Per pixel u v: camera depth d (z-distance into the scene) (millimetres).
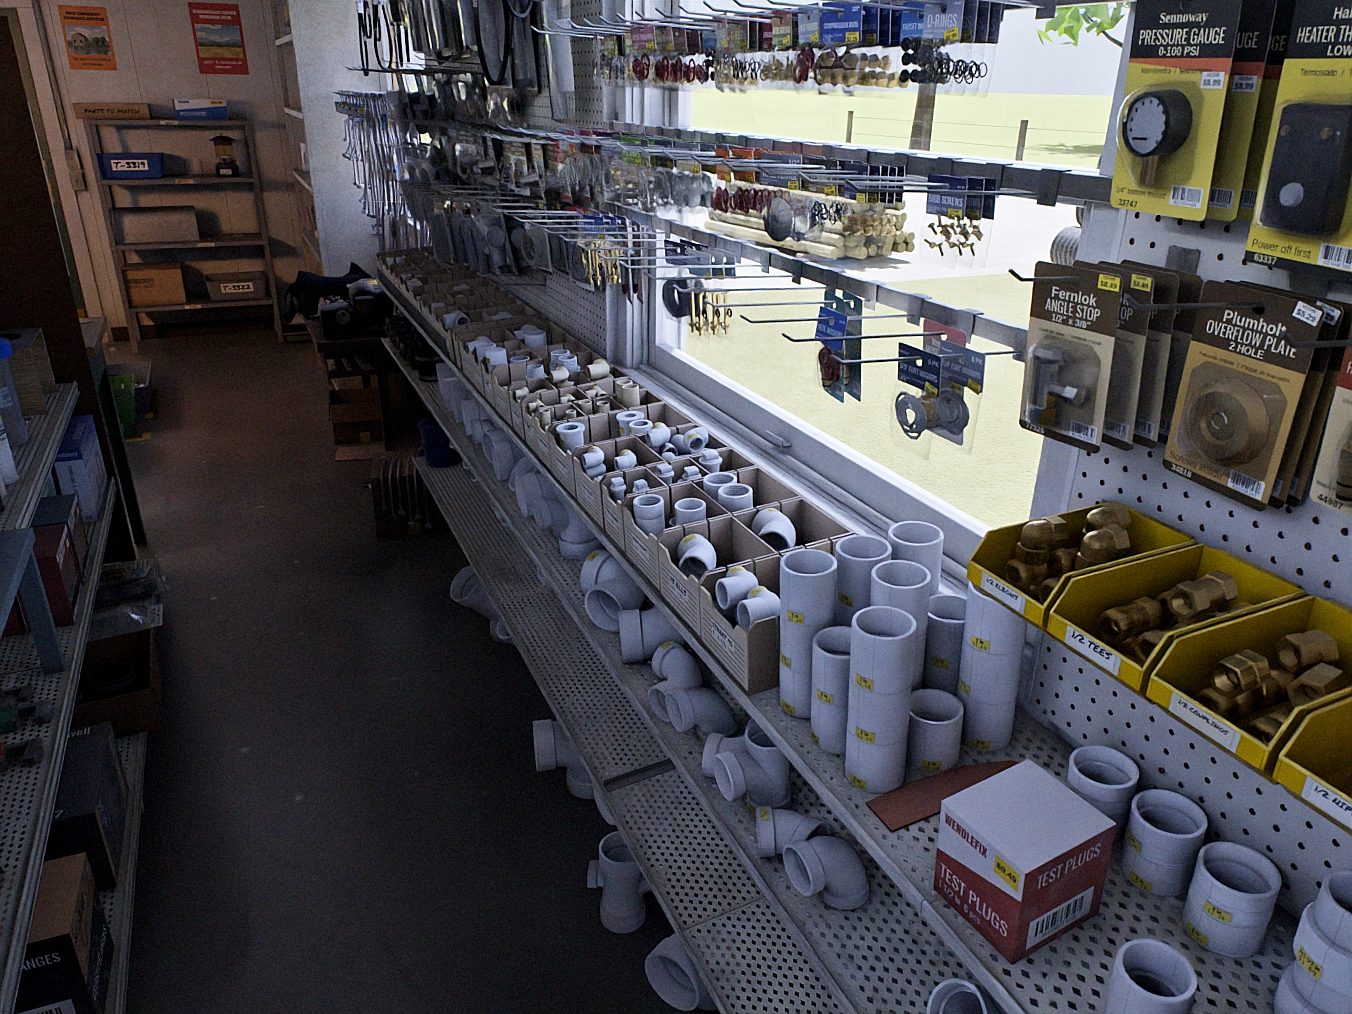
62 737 1978
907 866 1036
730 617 1396
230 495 4278
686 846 1802
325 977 1993
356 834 2372
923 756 1162
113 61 6110
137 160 6072
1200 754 991
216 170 6348
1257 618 813
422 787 2534
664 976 1894
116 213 6210
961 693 1190
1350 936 777
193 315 6846
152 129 6332
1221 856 944
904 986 1185
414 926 2118
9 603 1805
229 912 2144
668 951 1822
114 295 6597
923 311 1273
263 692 2913
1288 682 799
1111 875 1012
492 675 3019
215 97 6410
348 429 4883
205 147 6493
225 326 6956
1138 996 744
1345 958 781
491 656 3118
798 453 1795
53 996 1643
